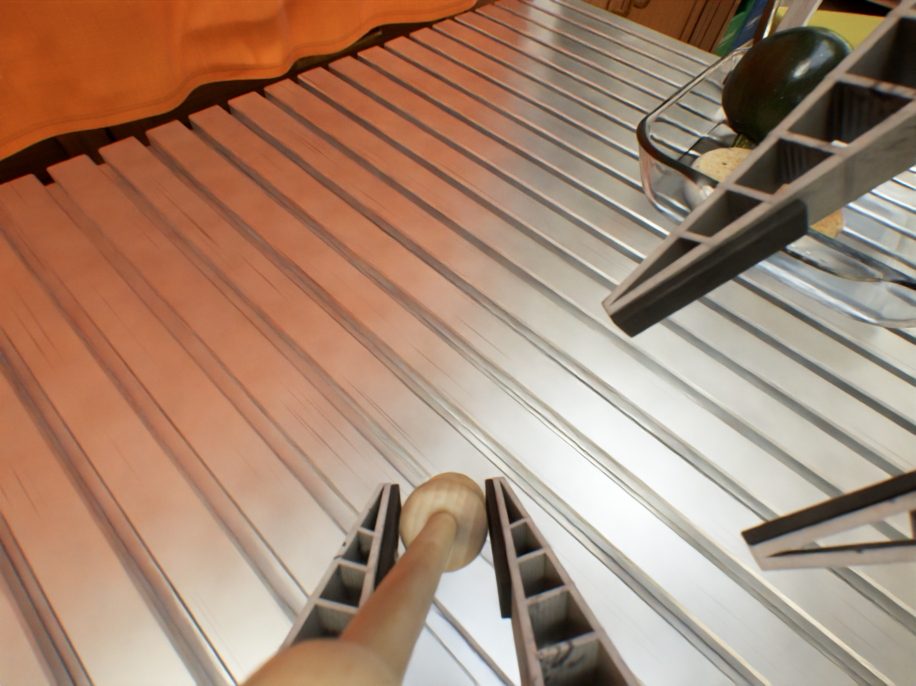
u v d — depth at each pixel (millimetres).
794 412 271
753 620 199
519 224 340
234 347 258
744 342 287
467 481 116
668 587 204
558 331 281
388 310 281
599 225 340
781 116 341
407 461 238
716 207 75
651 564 209
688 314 297
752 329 299
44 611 193
